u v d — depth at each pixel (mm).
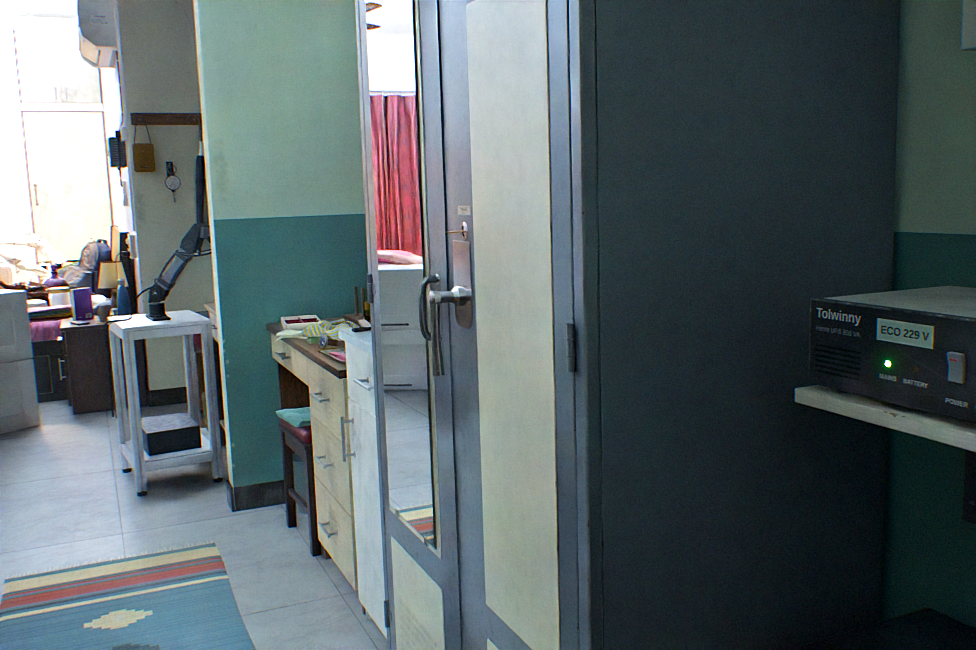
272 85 3456
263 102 3451
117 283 5562
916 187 1286
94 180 8748
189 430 3952
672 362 1169
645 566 1192
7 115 8378
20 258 7512
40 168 8544
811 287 1249
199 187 5373
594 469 1141
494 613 1457
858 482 1333
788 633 1313
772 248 1213
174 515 3575
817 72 1208
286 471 3371
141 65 5228
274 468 3644
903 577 1368
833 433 1300
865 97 1247
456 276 1471
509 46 1223
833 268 1262
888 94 1264
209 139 3388
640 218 1123
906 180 1300
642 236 1127
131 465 3898
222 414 4541
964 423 934
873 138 1262
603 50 1073
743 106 1165
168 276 3909
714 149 1155
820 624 1338
